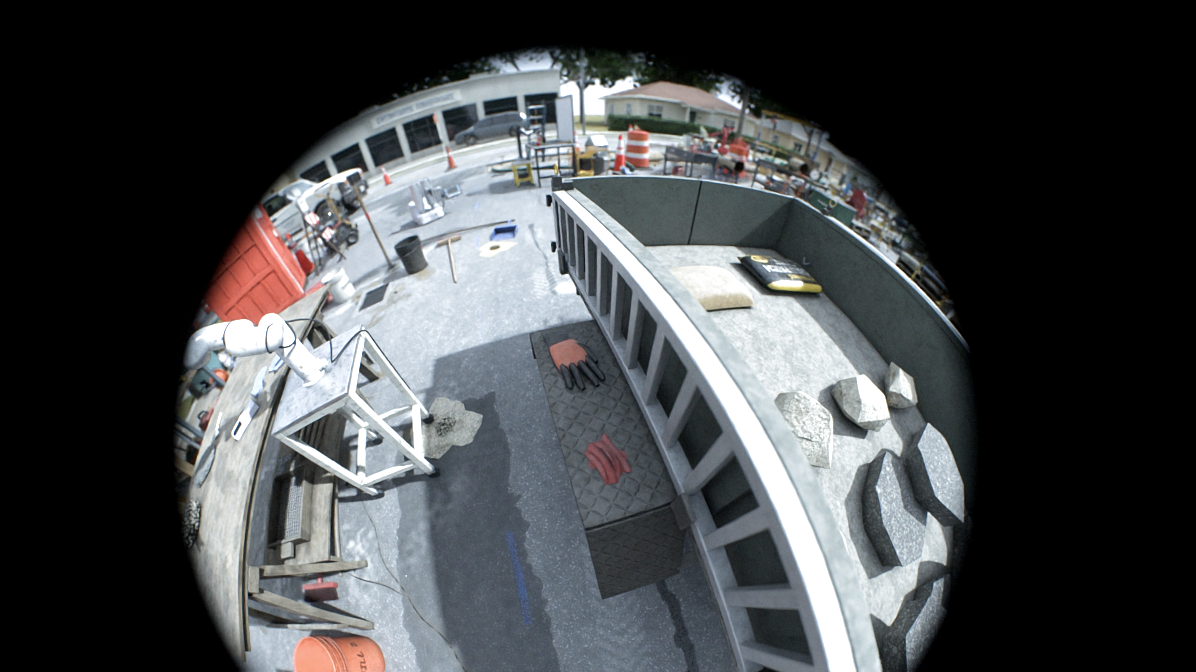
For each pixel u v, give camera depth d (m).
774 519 0.289
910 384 0.734
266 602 0.566
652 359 0.539
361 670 0.827
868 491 0.647
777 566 0.391
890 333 0.886
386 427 0.999
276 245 2.070
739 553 0.509
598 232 0.596
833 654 0.199
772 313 1.085
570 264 0.949
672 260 1.280
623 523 0.602
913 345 0.772
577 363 0.769
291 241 2.694
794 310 1.109
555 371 0.785
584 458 0.664
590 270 0.767
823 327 1.060
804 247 1.204
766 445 0.321
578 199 0.756
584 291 0.867
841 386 0.797
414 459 1.225
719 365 0.381
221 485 0.588
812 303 1.153
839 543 0.260
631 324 0.587
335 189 4.322
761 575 0.439
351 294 2.487
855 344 1.016
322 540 0.997
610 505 0.612
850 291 1.037
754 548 0.454
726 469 0.506
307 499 1.053
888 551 0.538
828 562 0.253
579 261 0.838
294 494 1.102
